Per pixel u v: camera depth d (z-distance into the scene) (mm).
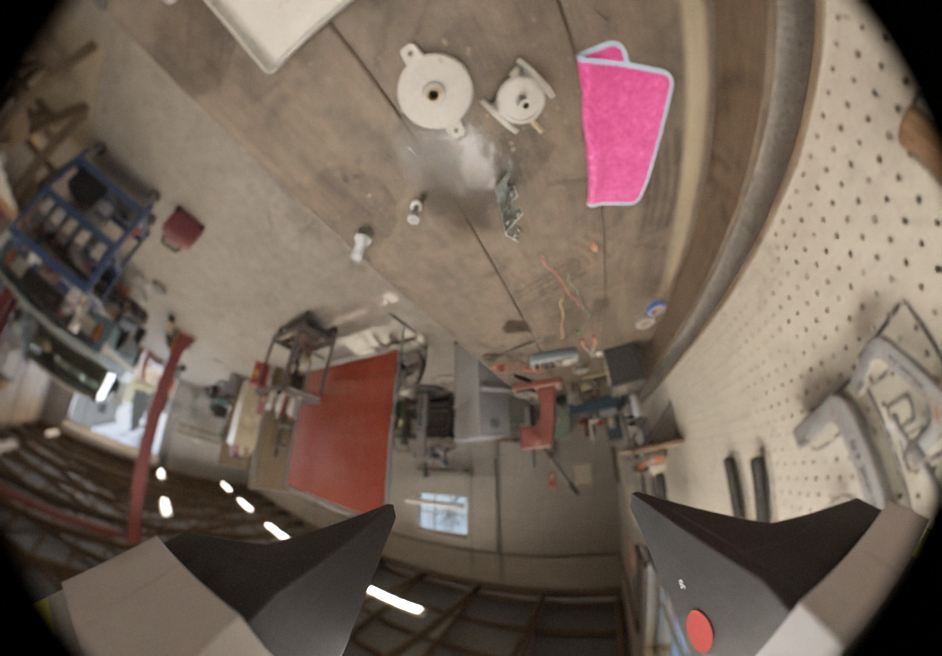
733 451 327
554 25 156
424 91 210
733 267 314
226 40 118
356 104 235
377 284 1921
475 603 2775
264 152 265
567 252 459
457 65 192
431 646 1747
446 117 244
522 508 3527
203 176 935
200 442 6251
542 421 1080
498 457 4166
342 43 168
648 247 430
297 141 263
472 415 1869
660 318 670
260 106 207
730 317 331
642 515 52
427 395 4208
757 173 184
